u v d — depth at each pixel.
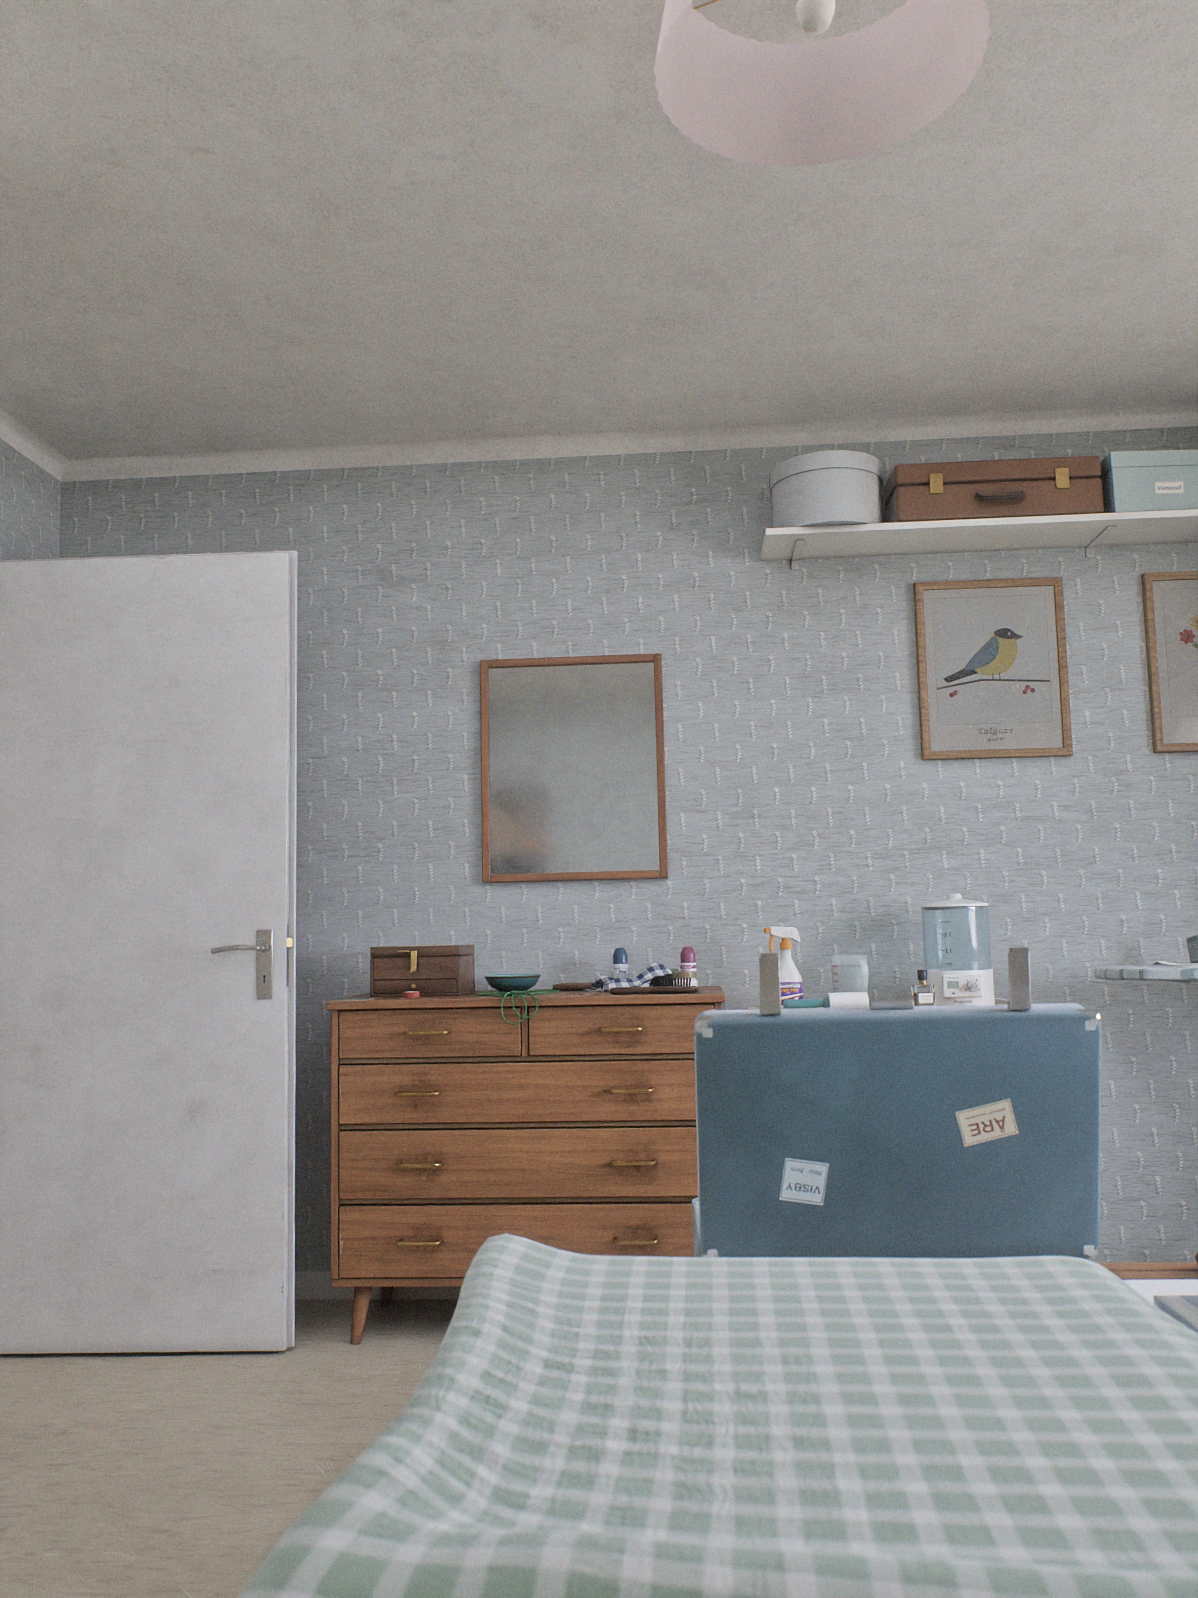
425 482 3.809
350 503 3.819
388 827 3.700
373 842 3.698
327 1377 2.927
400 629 3.764
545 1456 0.881
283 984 3.186
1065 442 3.680
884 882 3.579
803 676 3.660
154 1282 3.116
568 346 3.177
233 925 3.208
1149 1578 0.638
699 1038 1.718
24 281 2.805
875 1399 0.975
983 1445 0.885
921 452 3.708
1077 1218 1.722
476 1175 3.145
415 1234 3.140
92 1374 2.984
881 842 3.592
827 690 3.651
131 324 3.012
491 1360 1.035
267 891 3.214
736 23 2.055
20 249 2.676
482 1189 3.140
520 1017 3.184
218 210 2.549
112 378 3.299
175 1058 3.176
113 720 3.279
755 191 2.526
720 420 3.663
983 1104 1.711
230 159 2.383
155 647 3.297
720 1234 1.744
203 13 2.005
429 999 3.192
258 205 2.535
